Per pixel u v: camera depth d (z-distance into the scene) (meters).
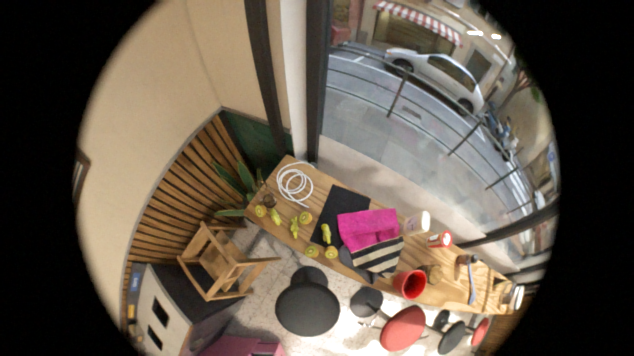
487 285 0.339
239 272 0.839
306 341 0.970
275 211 0.505
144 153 0.345
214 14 0.170
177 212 0.654
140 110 0.241
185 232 0.759
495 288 0.303
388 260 0.438
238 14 0.182
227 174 0.933
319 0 0.178
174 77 0.316
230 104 0.617
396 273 0.450
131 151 0.269
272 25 0.214
